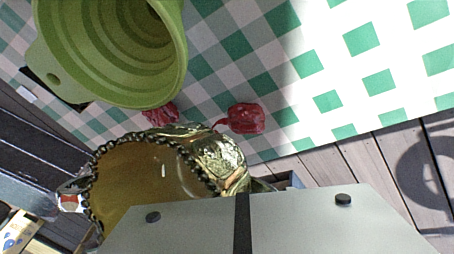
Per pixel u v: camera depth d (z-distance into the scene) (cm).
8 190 157.7
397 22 21.7
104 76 20.7
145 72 21.4
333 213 9.6
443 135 114.9
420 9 20.8
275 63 26.3
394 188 142.9
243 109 28.3
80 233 283.3
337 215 9.5
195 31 25.7
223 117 32.4
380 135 121.5
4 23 29.5
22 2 27.3
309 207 10.2
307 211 9.9
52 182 156.4
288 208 10.3
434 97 25.3
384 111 27.4
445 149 119.6
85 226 267.4
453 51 22.3
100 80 20.4
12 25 29.4
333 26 22.9
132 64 21.8
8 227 259.1
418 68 23.8
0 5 28.0
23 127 163.9
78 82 19.2
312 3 22.0
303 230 8.9
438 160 124.5
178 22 15.7
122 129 37.7
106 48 21.0
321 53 24.7
